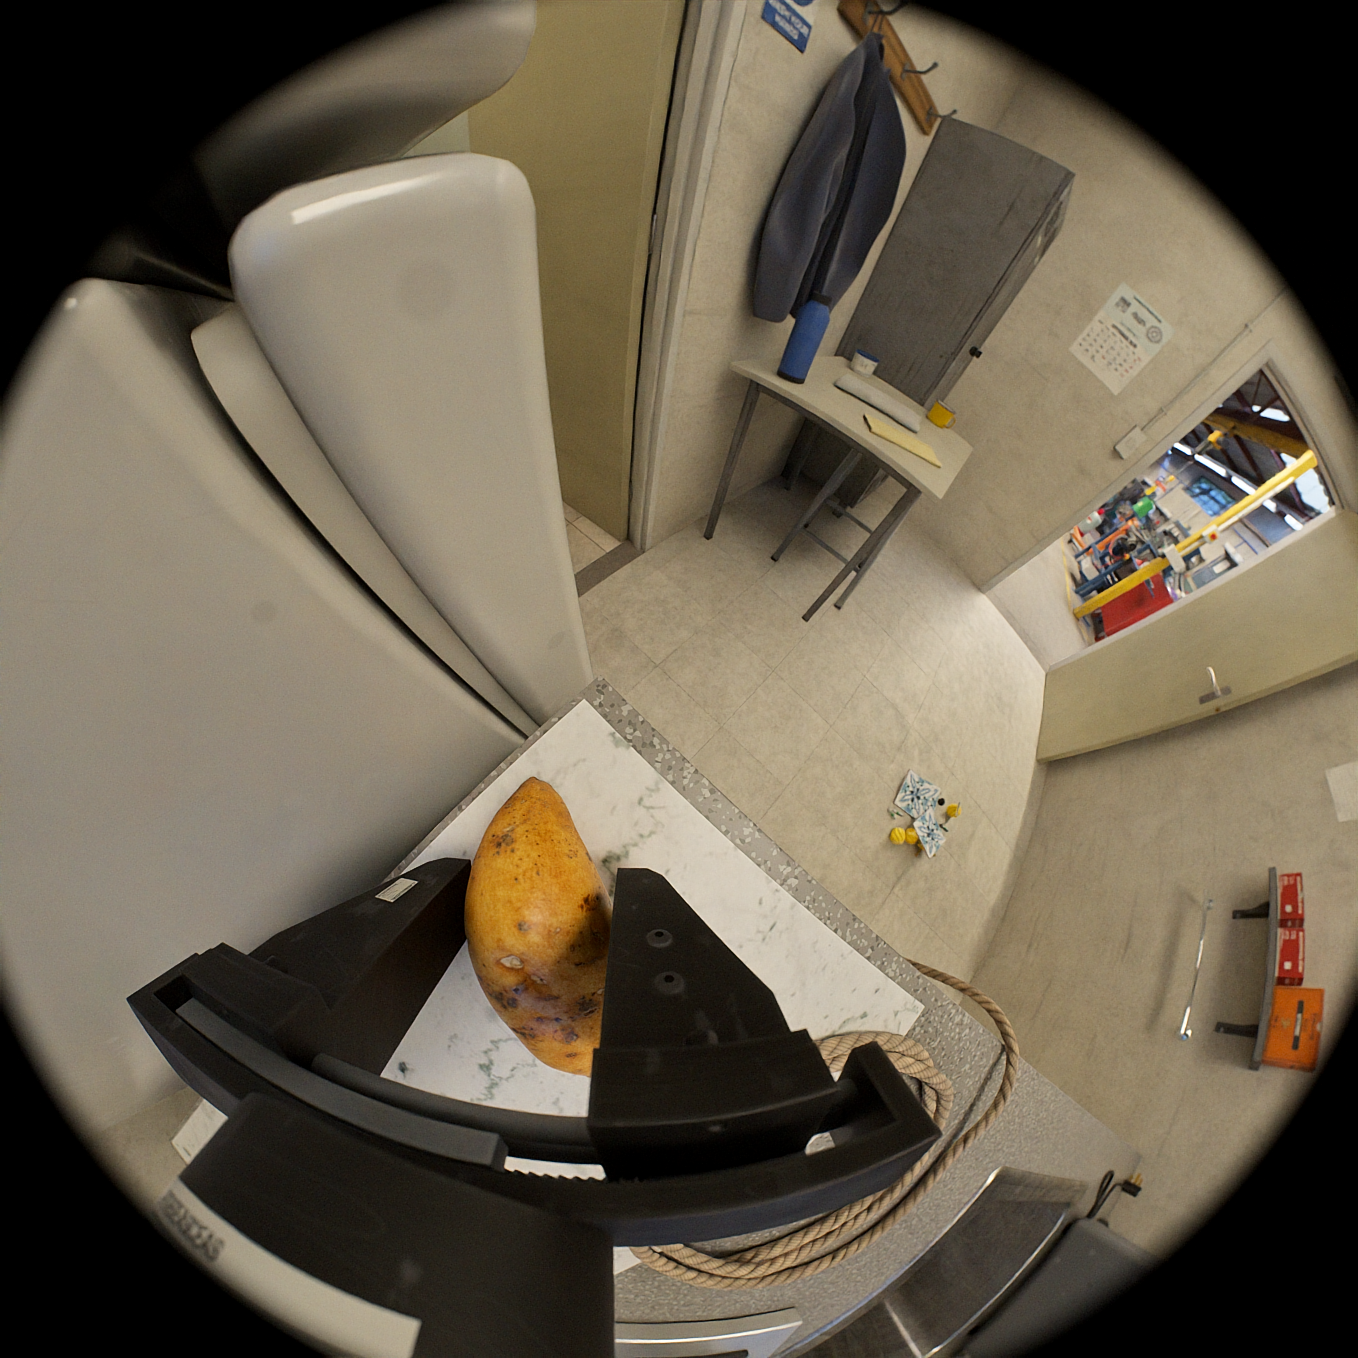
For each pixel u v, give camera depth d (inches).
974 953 38.04
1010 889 42.54
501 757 7.26
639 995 2.12
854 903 39.10
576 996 3.03
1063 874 34.73
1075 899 29.71
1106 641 46.50
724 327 23.43
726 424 38.55
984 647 59.42
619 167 7.56
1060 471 35.01
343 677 2.53
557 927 3.24
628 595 48.58
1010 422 36.69
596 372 27.54
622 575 49.59
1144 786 27.47
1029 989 26.47
